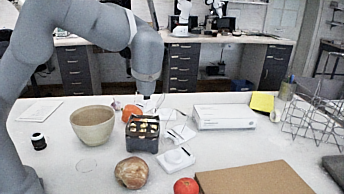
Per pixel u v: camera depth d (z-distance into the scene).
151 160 0.652
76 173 0.604
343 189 0.500
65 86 2.592
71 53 2.390
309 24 3.346
